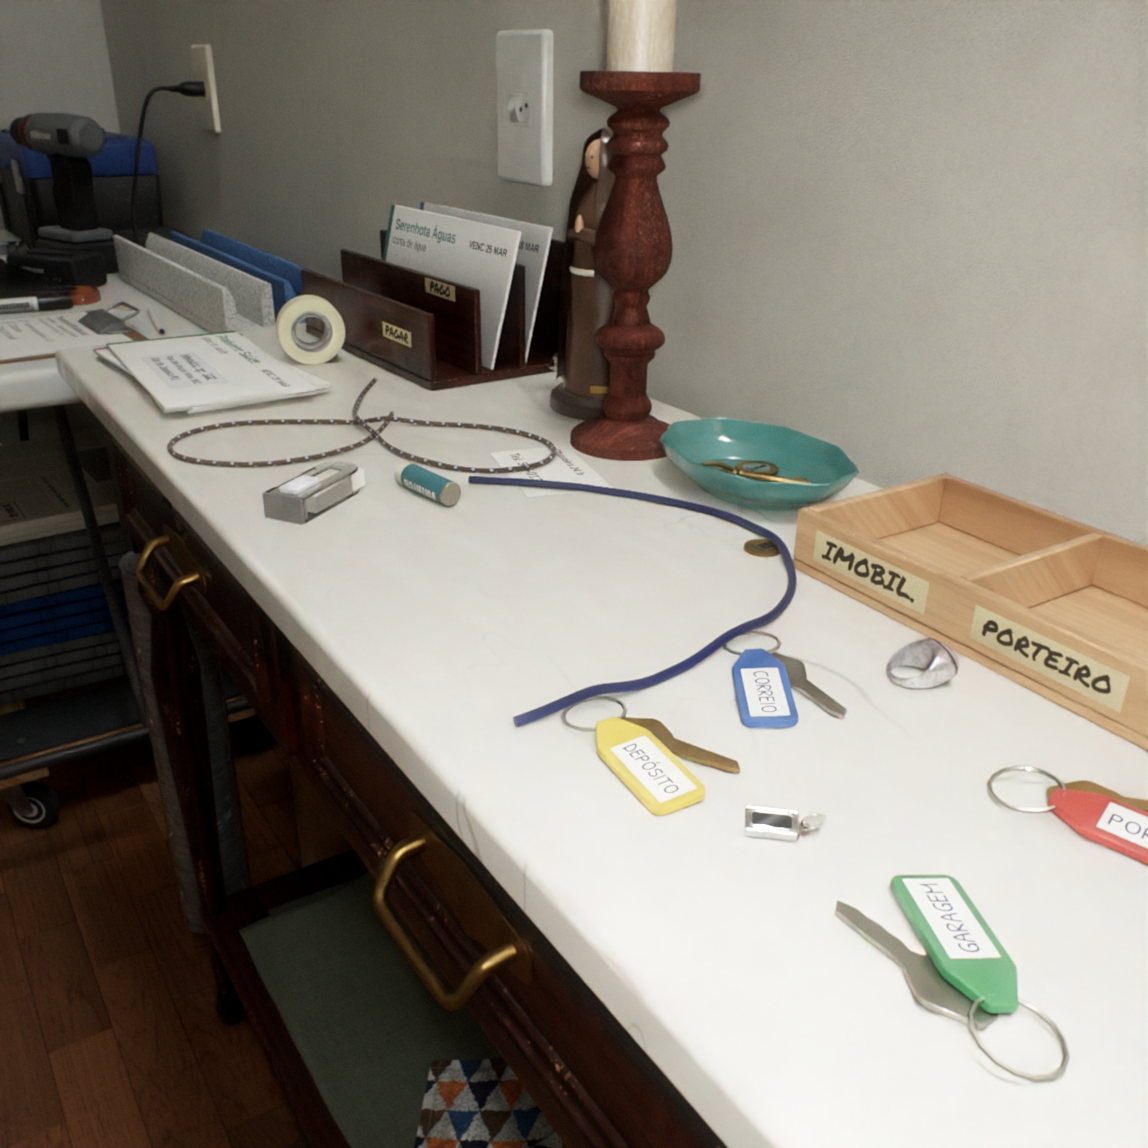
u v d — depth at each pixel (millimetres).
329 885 1244
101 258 1532
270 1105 1169
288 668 639
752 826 351
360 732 510
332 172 1317
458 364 876
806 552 535
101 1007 1287
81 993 1306
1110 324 540
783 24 673
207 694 1210
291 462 675
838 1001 289
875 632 483
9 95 2047
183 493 637
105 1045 1237
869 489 653
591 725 410
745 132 721
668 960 302
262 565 539
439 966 526
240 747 1751
